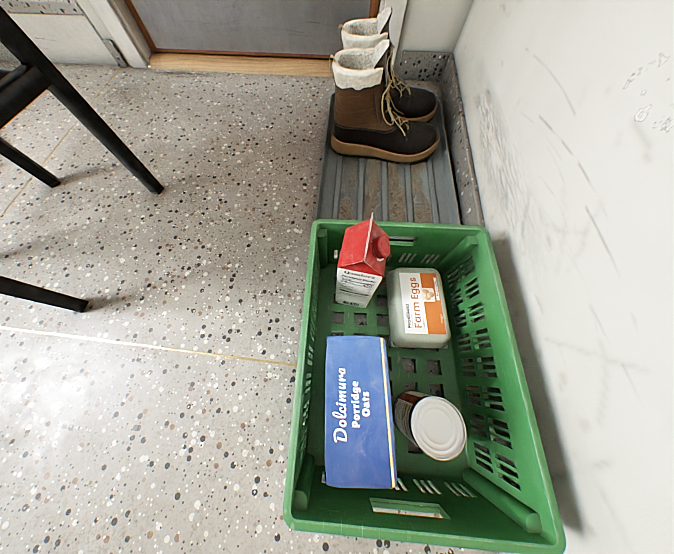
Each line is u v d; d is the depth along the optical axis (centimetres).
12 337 50.3
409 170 65.5
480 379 37.3
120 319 51.3
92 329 50.6
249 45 84.3
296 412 28.8
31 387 46.2
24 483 40.2
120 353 48.4
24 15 80.9
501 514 28.5
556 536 24.0
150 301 52.8
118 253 57.9
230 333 49.6
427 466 39.0
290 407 43.9
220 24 79.9
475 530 25.1
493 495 31.0
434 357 45.7
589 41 30.8
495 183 47.5
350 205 61.6
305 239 58.3
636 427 22.4
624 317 24.2
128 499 39.1
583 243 29.0
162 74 88.5
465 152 58.8
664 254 21.6
